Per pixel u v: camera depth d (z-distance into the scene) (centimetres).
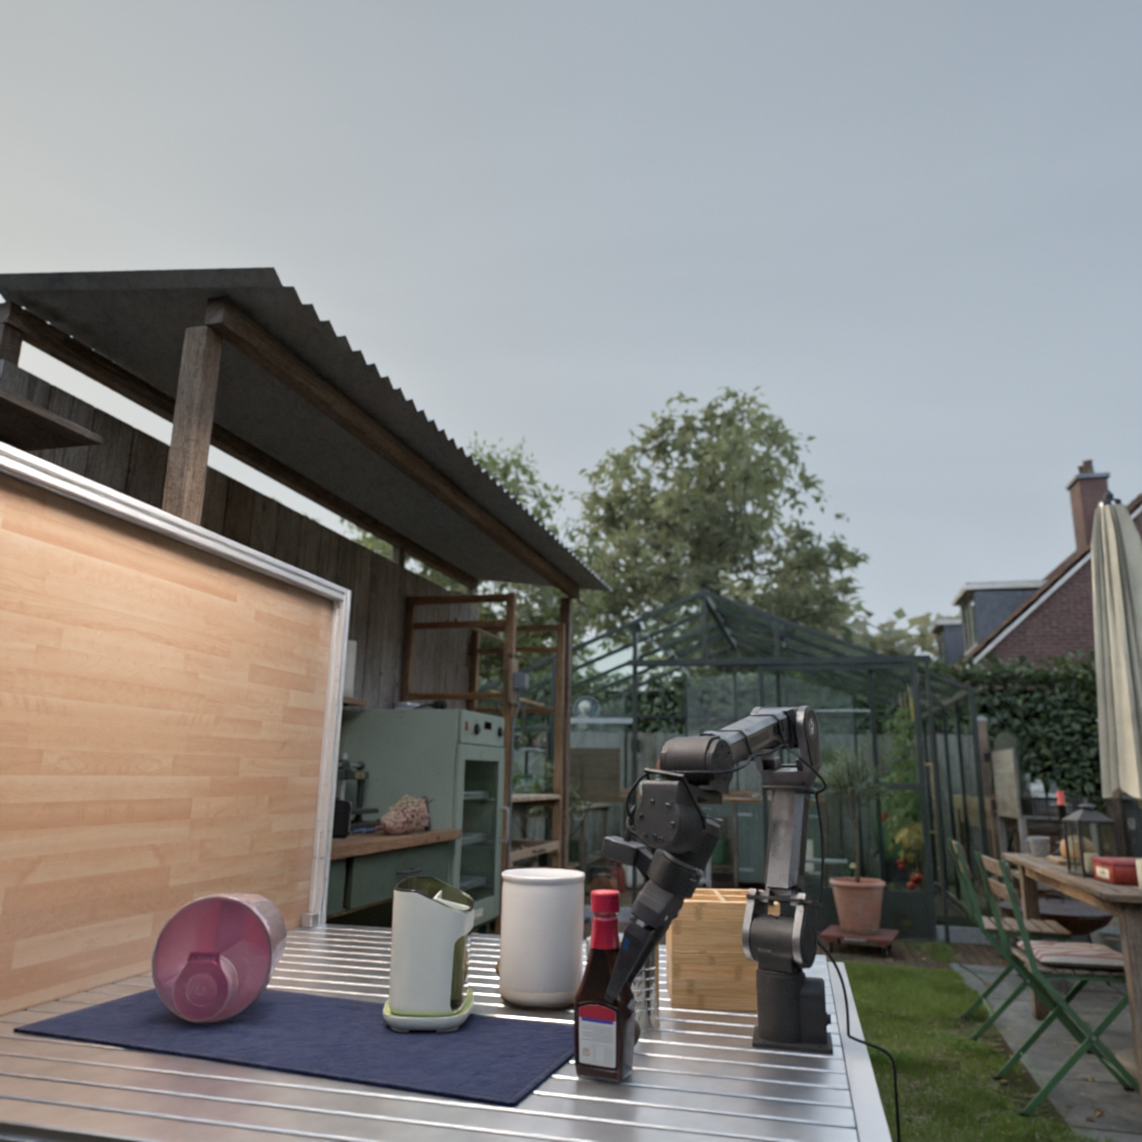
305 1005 126.8
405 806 299.8
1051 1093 317.6
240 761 174.6
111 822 141.1
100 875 138.4
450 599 425.6
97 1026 114.8
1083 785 1071.5
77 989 133.1
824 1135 84.9
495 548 441.6
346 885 258.5
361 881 261.8
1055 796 564.3
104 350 252.9
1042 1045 375.8
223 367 251.6
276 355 223.2
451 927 117.4
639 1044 112.6
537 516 1946.2
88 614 138.1
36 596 128.7
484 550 451.2
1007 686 1216.3
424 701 446.8
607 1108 90.8
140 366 259.8
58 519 133.2
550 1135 83.7
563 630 498.7
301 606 198.8
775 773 127.0
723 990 130.4
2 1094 91.7
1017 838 779.6
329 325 215.5
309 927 193.1
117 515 143.8
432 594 462.3
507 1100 91.3
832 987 146.7
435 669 461.7
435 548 459.9
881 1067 335.6
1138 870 297.0
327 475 347.6
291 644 194.2
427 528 418.5
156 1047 106.6
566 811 480.2
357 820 335.1
